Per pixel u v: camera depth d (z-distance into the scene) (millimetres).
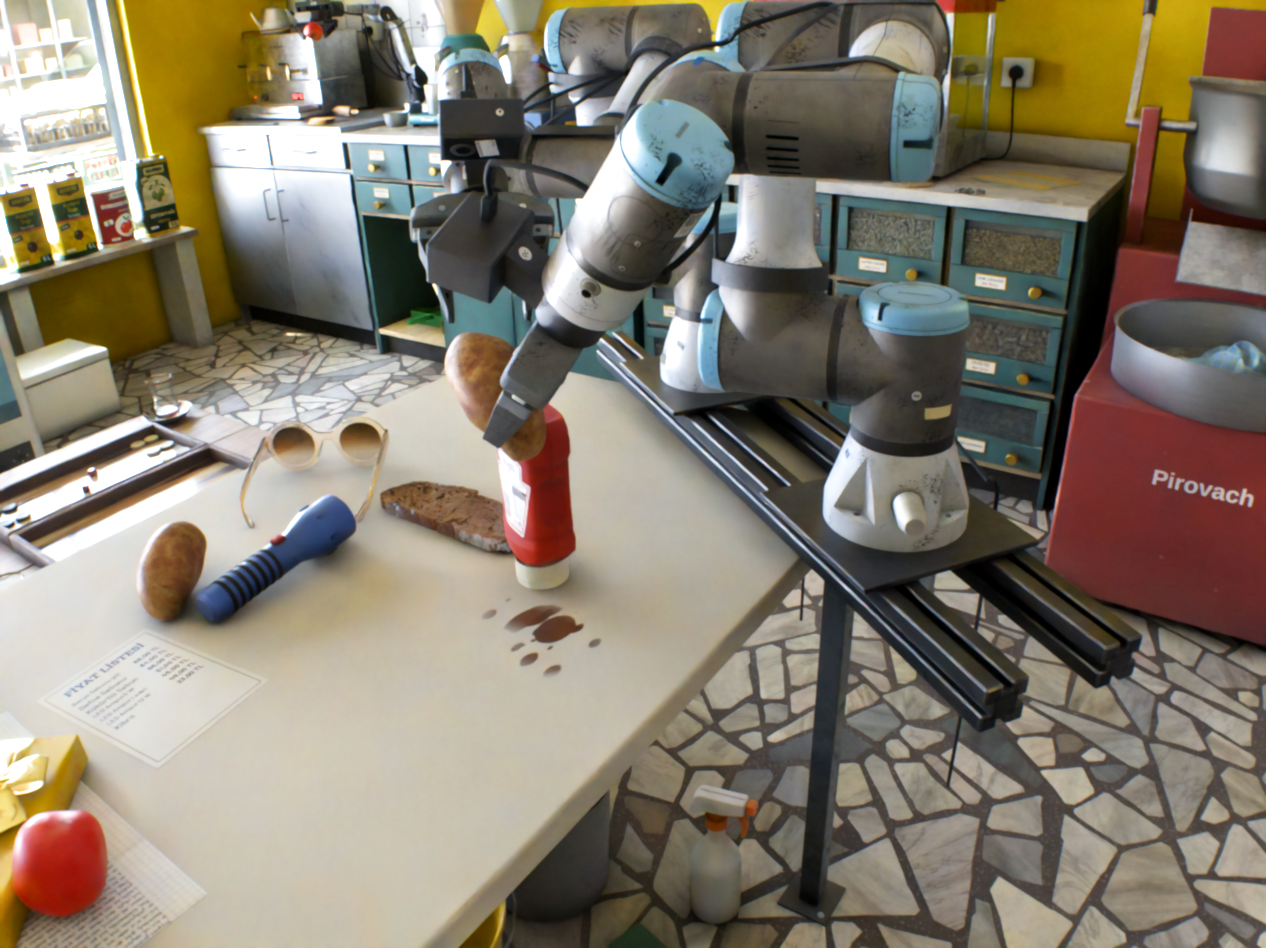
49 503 1593
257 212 3841
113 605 849
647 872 1481
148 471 1638
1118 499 1896
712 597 832
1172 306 2051
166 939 528
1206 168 1990
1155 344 2084
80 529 1505
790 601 2132
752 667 1932
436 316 3642
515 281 605
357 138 3276
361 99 3878
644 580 860
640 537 927
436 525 950
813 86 535
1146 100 2396
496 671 751
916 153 523
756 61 721
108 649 788
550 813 616
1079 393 1869
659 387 1148
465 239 587
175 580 820
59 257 3389
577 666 753
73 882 520
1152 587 1924
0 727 697
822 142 537
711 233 1058
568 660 760
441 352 3589
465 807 623
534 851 601
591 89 1015
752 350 786
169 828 607
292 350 3836
